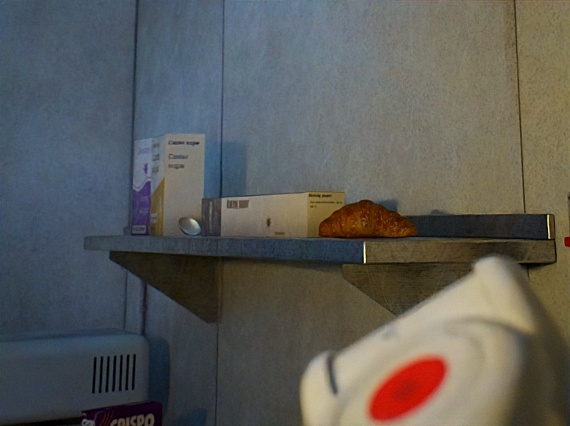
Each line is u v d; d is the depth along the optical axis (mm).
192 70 2929
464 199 1719
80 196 3267
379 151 1974
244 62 2599
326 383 408
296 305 2229
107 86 3363
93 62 3358
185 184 2292
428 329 374
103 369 2670
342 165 2099
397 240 1406
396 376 357
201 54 2876
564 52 1528
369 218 1558
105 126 3338
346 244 1423
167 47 3141
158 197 2316
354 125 2069
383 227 1561
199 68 2881
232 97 2649
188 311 2789
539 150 1560
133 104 3382
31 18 3299
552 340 388
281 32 2417
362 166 2027
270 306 2343
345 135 2099
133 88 3391
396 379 355
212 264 2611
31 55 3279
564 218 1501
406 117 1898
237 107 2614
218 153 2691
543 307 400
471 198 1702
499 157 1644
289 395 2223
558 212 1513
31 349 2613
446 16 1809
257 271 2421
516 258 1478
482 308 402
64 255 3217
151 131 3205
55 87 3293
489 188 1661
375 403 349
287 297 2271
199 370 2682
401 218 1574
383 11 2005
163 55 3168
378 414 343
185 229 2222
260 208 1854
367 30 2054
